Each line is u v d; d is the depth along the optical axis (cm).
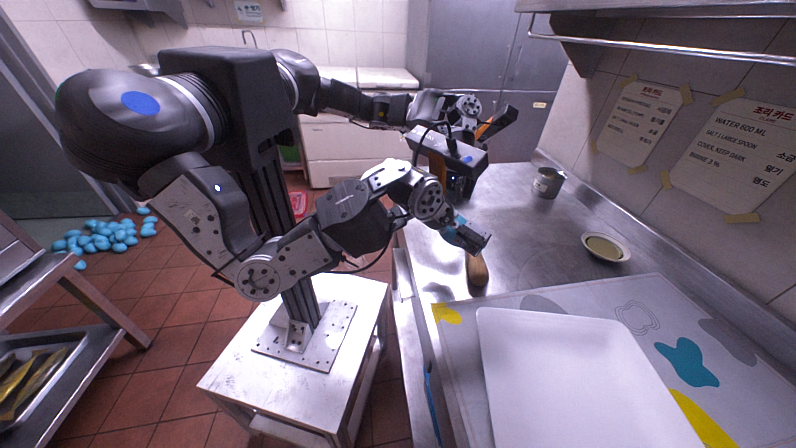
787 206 42.2
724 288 48.7
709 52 33.4
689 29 53.0
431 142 34.7
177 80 31.0
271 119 41.6
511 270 56.1
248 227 34.5
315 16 213.4
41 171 163.4
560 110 88.0
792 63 27.2
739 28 46.1
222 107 34.3
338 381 69.5
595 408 35.6
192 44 210.0
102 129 23.4
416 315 60.8
